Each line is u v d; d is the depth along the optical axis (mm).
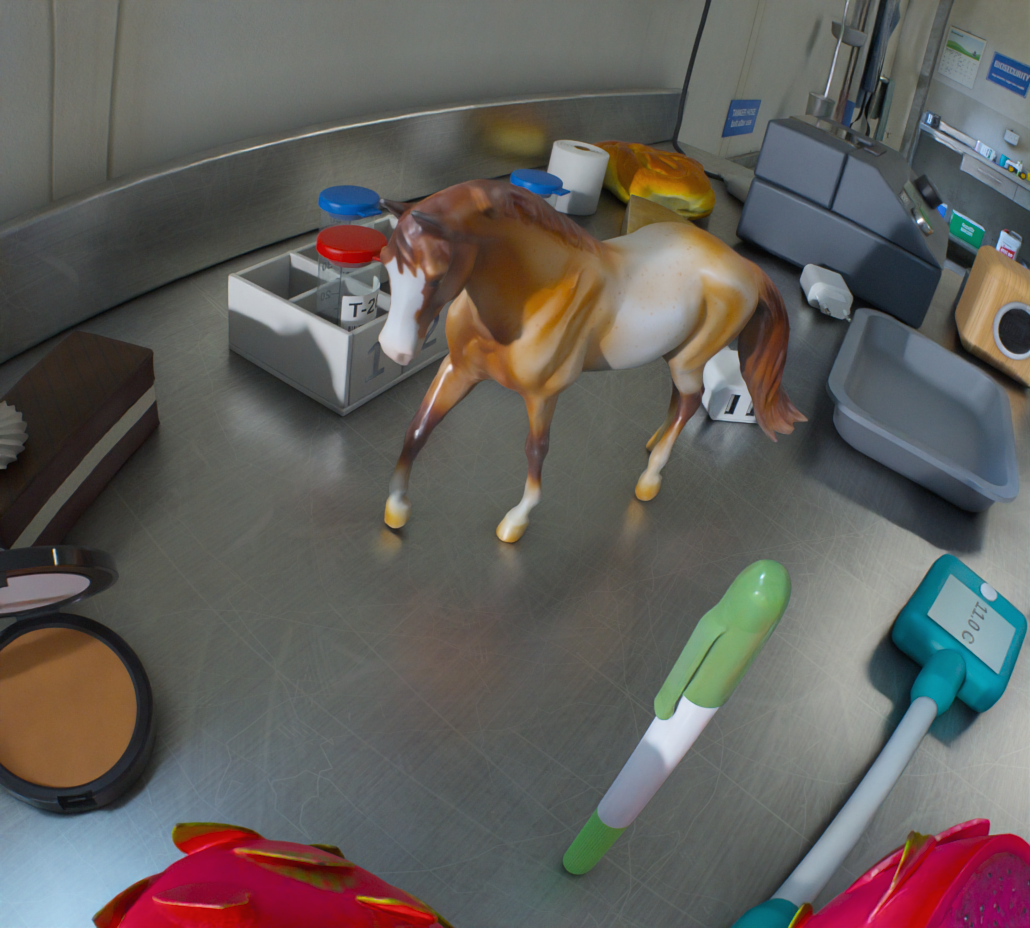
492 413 384
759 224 653
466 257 207
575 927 189
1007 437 429
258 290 353
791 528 356
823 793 238
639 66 874
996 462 420
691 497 361
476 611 283
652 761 156
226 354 384
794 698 273
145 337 383
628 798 167
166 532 281
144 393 307
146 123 381
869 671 289
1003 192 3981
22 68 281
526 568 305
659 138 951
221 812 197
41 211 321
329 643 258
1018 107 3893
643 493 348
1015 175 3974
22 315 338
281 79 455
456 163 623
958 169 4458
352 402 361
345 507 313
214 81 408
